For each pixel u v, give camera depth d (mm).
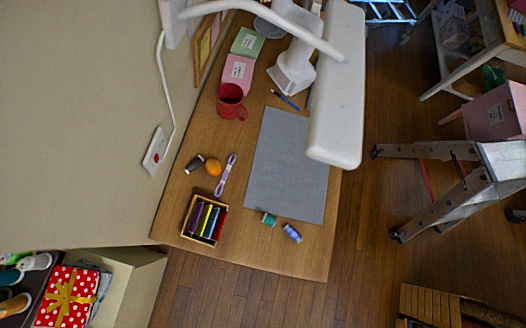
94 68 240
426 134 2019
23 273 571
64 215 257
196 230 657
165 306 1258
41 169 205
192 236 673
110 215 384
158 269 1075
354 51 384
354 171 1753
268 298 1369
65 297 526
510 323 952
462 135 2112
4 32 143
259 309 1339
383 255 1579
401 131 1970
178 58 501
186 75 604
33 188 201
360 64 376
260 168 776
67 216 263
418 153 1401
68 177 248
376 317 1430
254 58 861
